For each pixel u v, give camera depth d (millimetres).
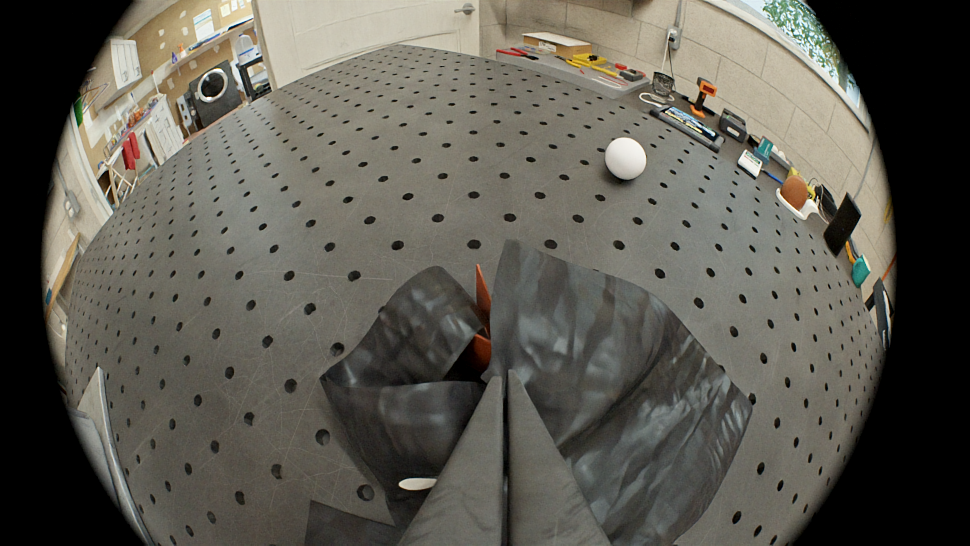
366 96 542
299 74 912
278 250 295
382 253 288
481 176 356
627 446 174
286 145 441
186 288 265
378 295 260
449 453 118
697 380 193
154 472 126
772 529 79
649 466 159
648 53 1057
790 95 595
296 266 281
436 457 119
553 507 69
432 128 435
